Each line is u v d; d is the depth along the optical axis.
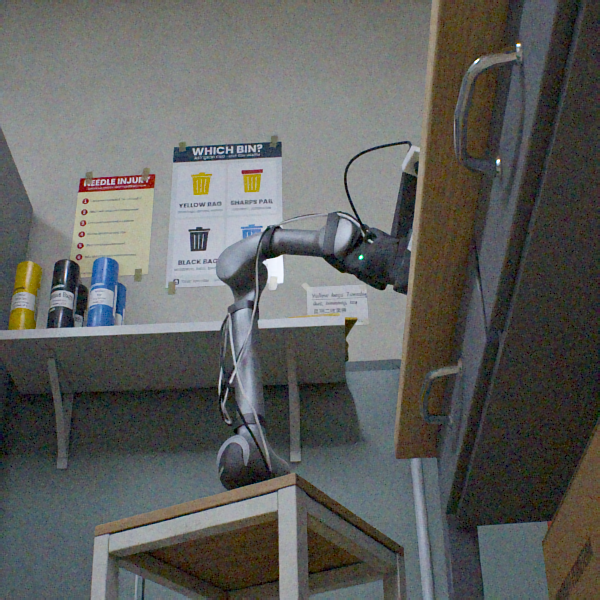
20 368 2.147
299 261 2.414
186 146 2.612
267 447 1.483
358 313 2.332
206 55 2.782
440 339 1.181
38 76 2.769
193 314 2.347
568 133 0.681
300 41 2.798
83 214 2.508
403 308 2.337
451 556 1.293
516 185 0.761
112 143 2.627
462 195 0.959
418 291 1.095
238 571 1.502
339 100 2.677
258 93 2.700
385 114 2.646
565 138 0.685
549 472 1.172
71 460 2.164
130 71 2.762
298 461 2.149
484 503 1.246
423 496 2.024
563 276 0.828
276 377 2.211
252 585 1.562
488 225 0.897
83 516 2.096
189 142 2.618
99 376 2.185
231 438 1.464
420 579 2.005
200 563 1.467
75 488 2.130
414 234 1.046
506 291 0.869
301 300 2.357
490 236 0.889
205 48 2.797
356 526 1.354
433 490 2.104
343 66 2.742
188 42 2.812
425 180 0.939
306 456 2.154
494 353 0.959
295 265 2.408
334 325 2.039
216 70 2.750
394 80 2.709
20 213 2.392
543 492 1.225
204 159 2.586
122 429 2.199
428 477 2.119
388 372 2.252
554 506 1.267
